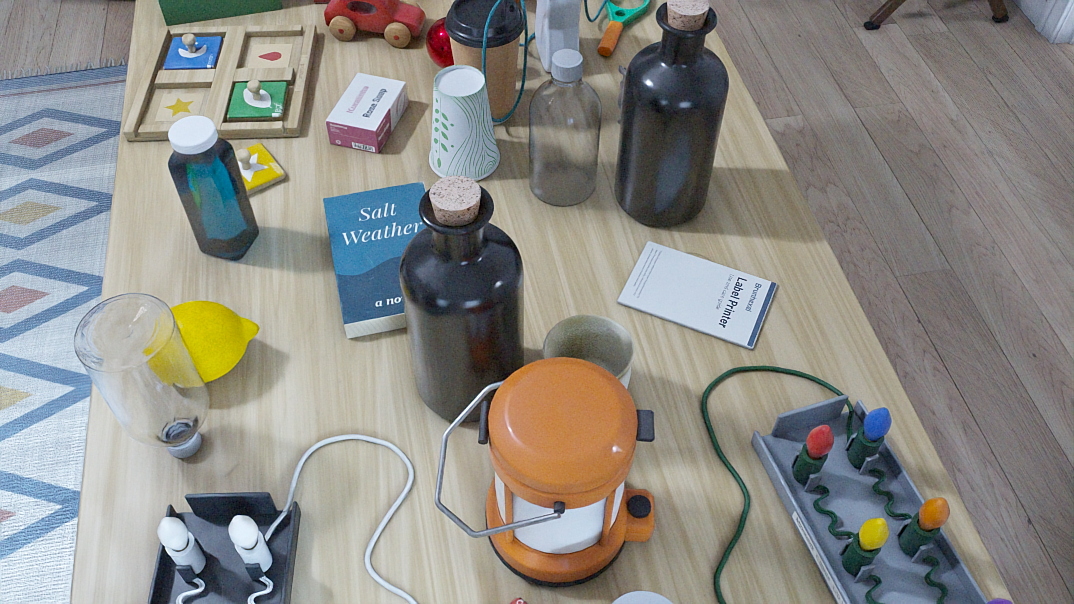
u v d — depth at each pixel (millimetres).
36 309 1875
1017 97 2321
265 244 998
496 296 739
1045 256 1993
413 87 1161
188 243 998
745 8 2538
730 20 2504
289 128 1091
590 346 874
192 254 989
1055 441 1712
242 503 784
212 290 959
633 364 907
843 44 2445
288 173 1065
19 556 1552
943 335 1860
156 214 1024
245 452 843
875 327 1871
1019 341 1853
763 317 938
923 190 2113
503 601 761
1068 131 2244
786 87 2333
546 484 647
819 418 853
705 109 894
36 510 1604
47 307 1878
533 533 718
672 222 1007
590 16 1256
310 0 1274
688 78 885
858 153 2187
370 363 905
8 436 1692
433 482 827
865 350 919
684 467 838
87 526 797
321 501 815
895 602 757
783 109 2281
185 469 832
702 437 857
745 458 844
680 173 952
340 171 1068
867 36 2467
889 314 1892
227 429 858
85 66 2357
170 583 762
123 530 795
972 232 2034
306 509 810
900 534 792
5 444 1682
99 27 2466
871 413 785
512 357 814
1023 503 1634
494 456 676
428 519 805
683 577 775
